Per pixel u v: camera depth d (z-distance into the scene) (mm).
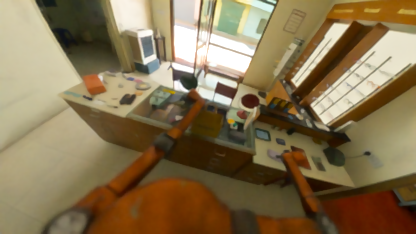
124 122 939
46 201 926
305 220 393
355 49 1290
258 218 342
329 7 2122
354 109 1147
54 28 2703
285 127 1408
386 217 1593
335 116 1478
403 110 904
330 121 1476
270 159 1045
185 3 9886
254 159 1005
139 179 387
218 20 10399
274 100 1141
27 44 1058
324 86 1686
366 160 1074
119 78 1140
